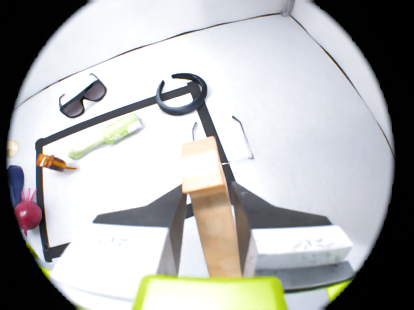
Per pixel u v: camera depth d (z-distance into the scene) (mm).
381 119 405
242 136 436
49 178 436
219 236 109
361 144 407
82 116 493
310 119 439
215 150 104
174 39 570
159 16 493
